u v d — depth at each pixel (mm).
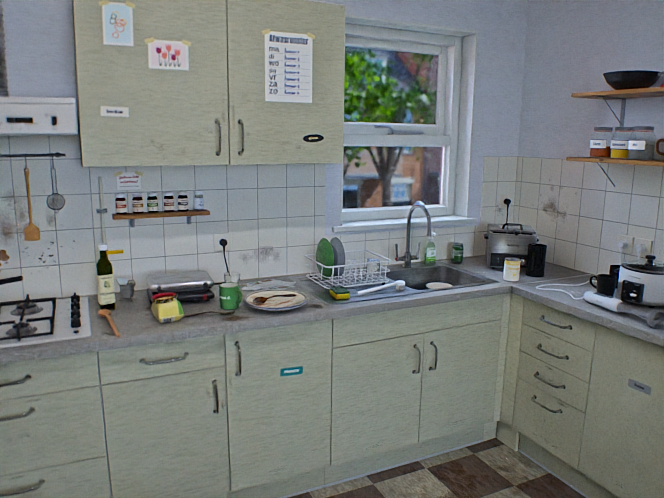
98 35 1925
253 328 2090
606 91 2436
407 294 2452
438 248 3151
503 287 2609
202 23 2070
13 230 2203
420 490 2482
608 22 2651
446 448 2789
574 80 2871
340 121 2393
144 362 1944
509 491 2472
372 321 2366
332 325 2288
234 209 2592
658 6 2407
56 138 2211
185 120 2111
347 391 2378
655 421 2020
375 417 2471
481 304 2620
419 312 2467
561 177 2996
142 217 2346
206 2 2062
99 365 1905
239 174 2571
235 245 2627
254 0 2138
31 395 1830
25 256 2241
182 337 1976
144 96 2031
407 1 2787
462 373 2650
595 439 2280
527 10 3125
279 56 2222
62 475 1915
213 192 2534
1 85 1953
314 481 2471
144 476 2050
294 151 2327
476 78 3059
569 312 2320
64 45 2166
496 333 2699
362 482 2540
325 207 2804
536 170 3159
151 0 1978
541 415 2558
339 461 2430
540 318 2475
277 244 2719
